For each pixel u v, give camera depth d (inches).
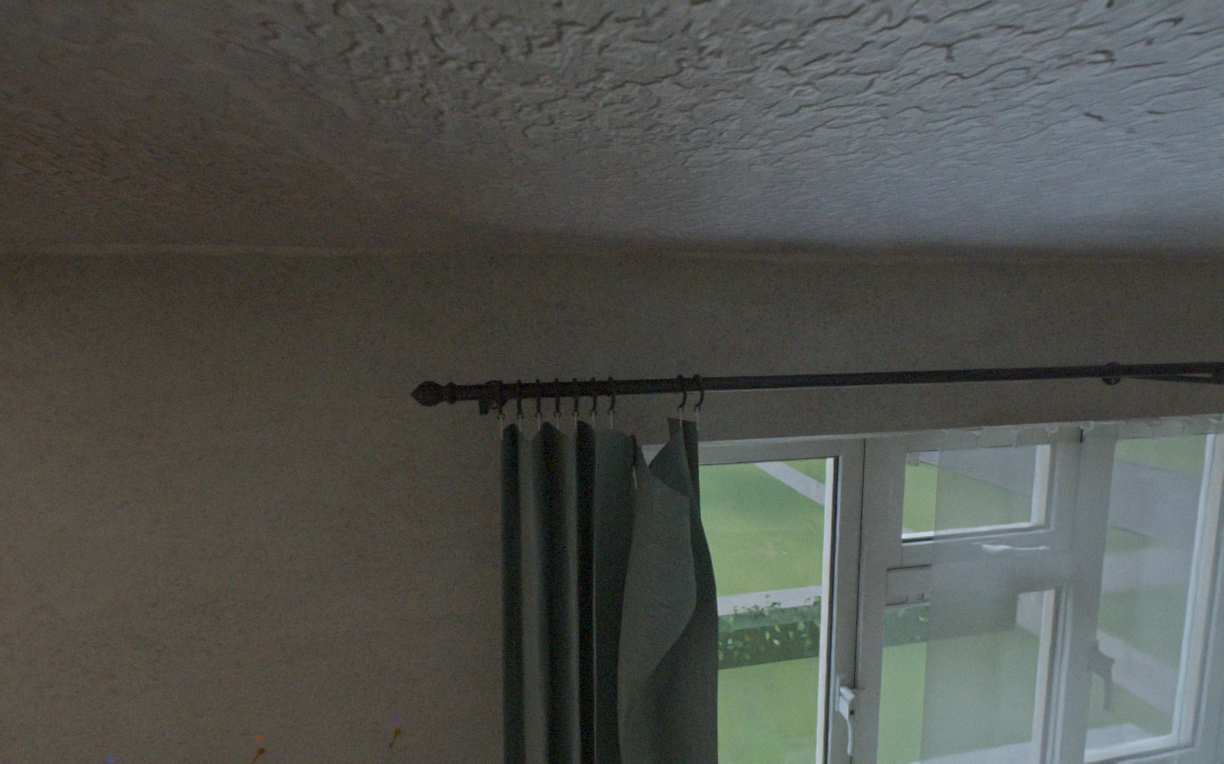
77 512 23.32
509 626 23.27
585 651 24.14
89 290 22.48
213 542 24.48
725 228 20.95
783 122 10.30
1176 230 22.80
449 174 13.36
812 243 24.92
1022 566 39.68
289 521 24.99
